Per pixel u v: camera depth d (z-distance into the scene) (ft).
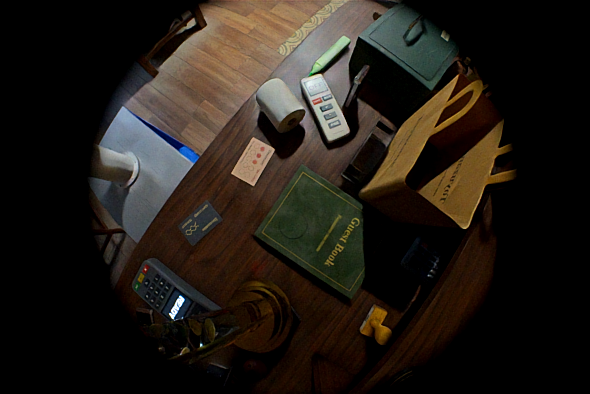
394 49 1.090
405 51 1.091
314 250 1.166
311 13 4.393
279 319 0.912
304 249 1.166
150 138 1.911
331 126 1.252
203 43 4.256
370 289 1.216
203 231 1.234
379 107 1.346
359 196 1.246
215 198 1.260
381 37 1.098
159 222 1.236
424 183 1.233
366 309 1.202
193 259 1.216
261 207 1.259
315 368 1.037
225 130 1.309
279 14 4.374
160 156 1.892
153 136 1.914
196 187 1.265
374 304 1.206
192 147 3.974
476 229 0.751
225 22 4.334
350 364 1.159
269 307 0.897
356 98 1.349
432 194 1.065
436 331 0.704
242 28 4.313
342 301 1.205
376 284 1.220
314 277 1.219
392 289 1.217
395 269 1.231
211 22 4.336
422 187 1.226
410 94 1.204
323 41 1.398
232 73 4.169
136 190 1.851
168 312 1.080
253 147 1.297
